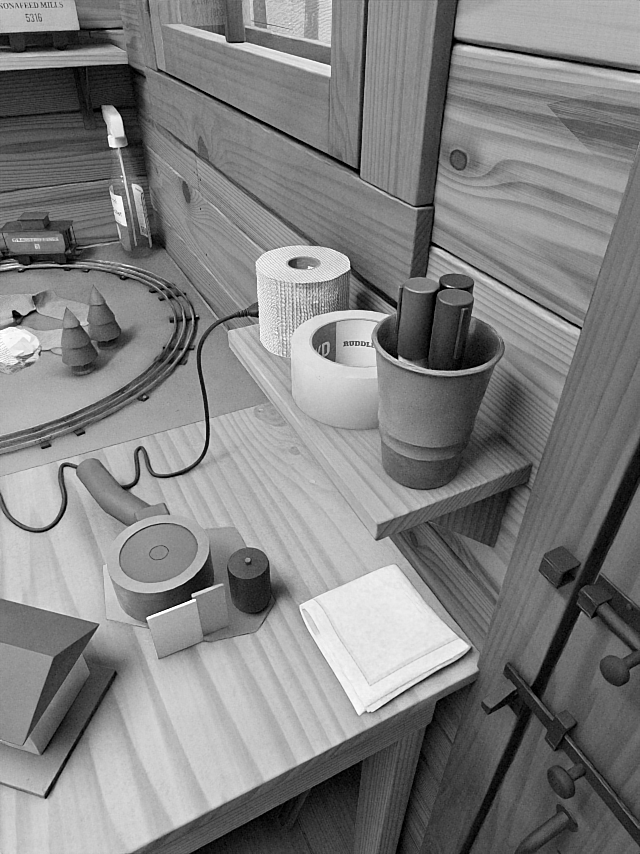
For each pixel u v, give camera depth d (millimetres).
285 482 763
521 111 366
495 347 375
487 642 537
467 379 350
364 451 450
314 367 453
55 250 1240
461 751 649
